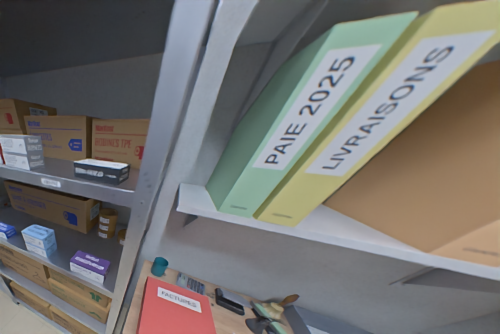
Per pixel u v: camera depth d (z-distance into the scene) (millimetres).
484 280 382
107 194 305
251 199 353
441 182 286
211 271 806
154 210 775
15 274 1046
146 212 282
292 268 624
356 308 594
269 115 303
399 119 222
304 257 586
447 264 271
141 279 828
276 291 703
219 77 452
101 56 509
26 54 519
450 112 303
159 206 751
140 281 816
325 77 233
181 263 869
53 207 807
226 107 477
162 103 191
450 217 266
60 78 655
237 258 707
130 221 310
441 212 276
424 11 279
